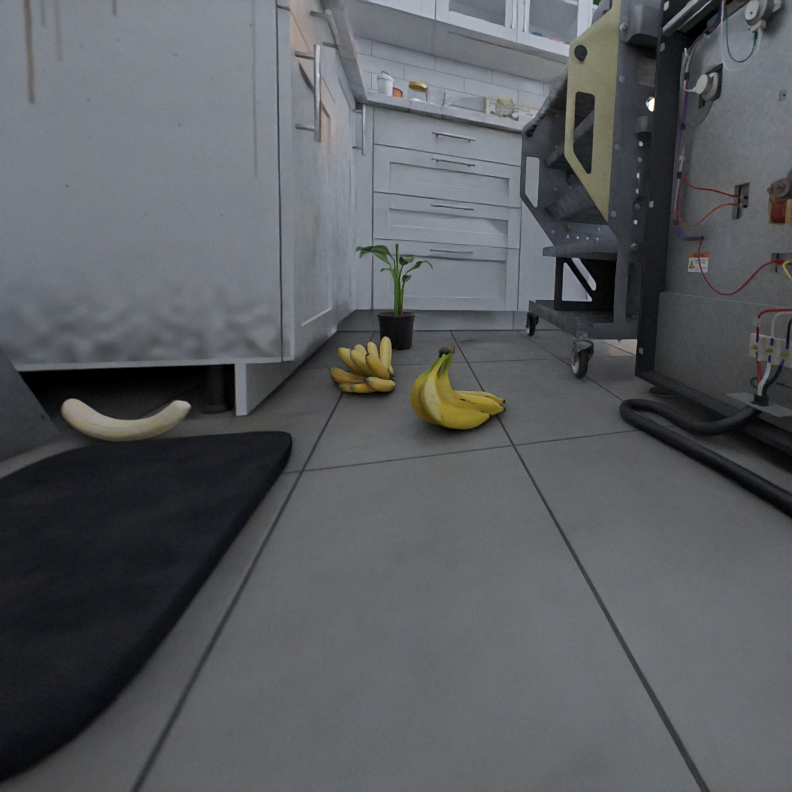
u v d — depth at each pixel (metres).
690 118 0.964
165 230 0.665
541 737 0.258
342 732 0.255
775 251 0.733
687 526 0.484
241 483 0.467
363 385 0.881
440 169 1.653
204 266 0.690
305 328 0.832
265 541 0.422
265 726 0.256
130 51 0.627
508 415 0.814
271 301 0.732
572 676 0.298
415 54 2.090
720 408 0.786
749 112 0.794
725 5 0.878
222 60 0.670
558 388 1.017
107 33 0.615
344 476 0.553
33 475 0.460
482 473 0.581
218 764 0.236
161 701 0.267
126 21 0.622
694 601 0.373
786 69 0.717
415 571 0.391
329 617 0.336
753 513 0.518
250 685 0.280
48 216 0.612
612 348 1.592
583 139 1.272
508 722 0.265
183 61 0.652
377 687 0.283
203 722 0.256
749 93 0.795
